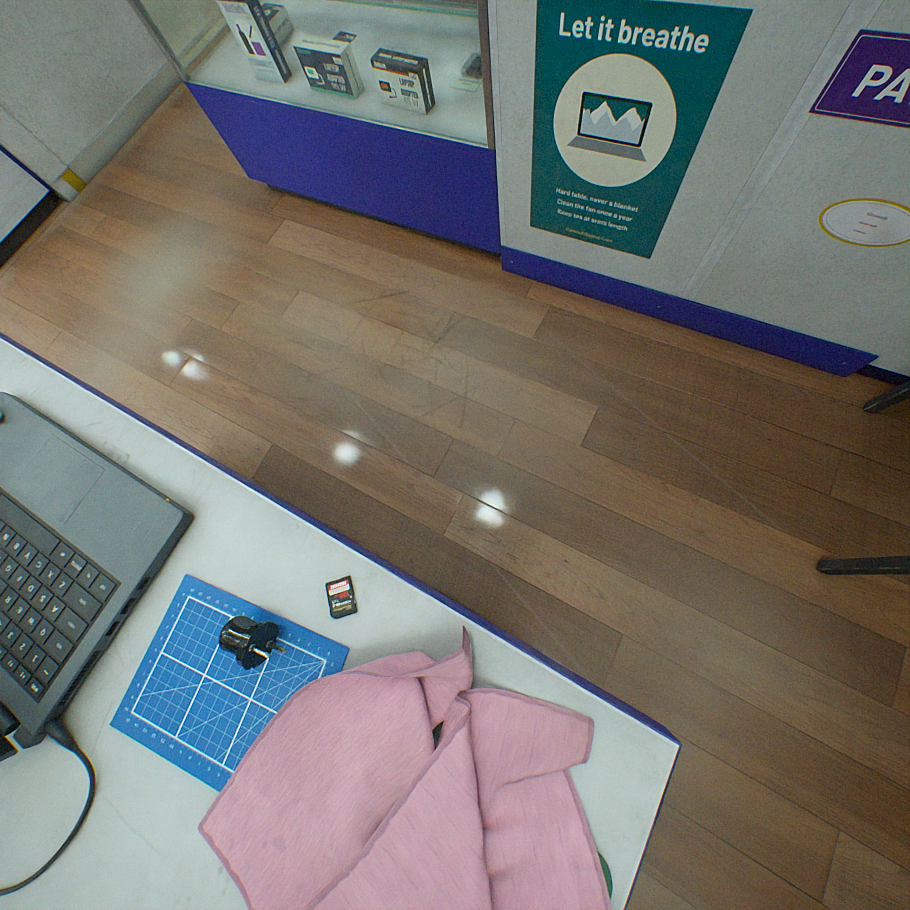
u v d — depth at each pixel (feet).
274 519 1.249
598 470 3.733
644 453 3.718
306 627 1.129
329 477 4.134
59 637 1.174
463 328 4.460
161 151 6.402
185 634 1.167
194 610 1.186
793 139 2.354
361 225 5.203
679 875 2.767
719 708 3.028
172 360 4.968
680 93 2.416
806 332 3.452
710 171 2.712
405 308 4.670
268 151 4.789
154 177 6.215
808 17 1.926
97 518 1.288
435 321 4.547
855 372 3.650
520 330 4.338
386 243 5.037
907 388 3.123
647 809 0.889
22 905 1.018
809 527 3.318
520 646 1.044
